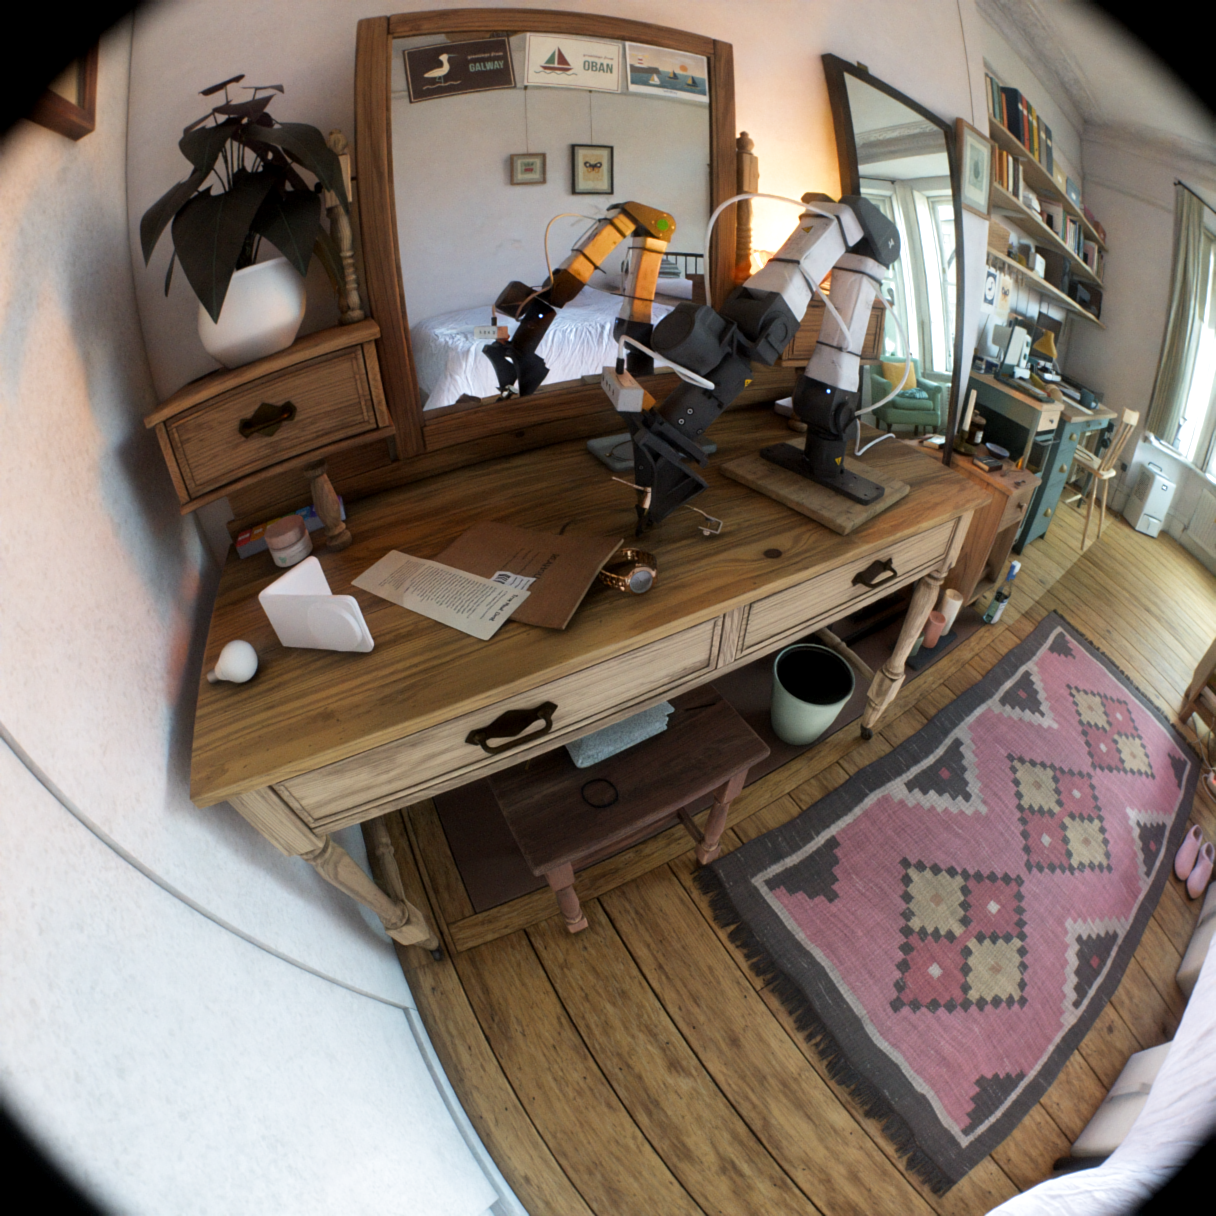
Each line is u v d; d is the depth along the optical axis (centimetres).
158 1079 12.7
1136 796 93.1
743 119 60.9
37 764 17.1
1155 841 79.5
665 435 54.7
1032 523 178.4
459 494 72.9
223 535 68.4
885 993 74.6
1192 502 196.9
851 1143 50.4
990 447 137.8
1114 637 147.3
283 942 45.3
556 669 47.2
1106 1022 48.4
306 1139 22.5
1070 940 69.9
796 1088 62.8
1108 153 93.4
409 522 67.5
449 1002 78.5
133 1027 14.3
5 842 11.1
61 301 19.3
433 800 116.7
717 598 53.6
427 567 58.3
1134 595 169.0
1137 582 177.6
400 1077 51.7
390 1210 21.8
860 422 97.7
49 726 19.9
